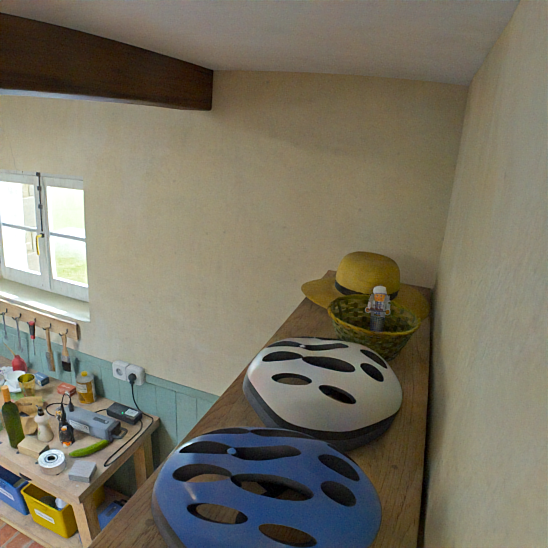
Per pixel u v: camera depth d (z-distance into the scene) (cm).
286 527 49.1
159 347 191.8
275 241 158.5
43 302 219.7
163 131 160.5
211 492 40.1
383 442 66.0
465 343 56.0
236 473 41.5
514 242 38.1
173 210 168.9
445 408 61.3
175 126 158.4
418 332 107.3
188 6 68.1
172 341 188.1
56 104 173.7
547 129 31.7
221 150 155.2
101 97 100.3
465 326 59.2
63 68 85.0
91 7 67.9
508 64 53.0
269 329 170.0
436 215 137.3
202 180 161.1
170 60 121.8
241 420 68.8
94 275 192.8
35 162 186.6
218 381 186.0
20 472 160.2
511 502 23.7
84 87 92.6
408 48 85.9
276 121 145.5
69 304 220.9
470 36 68.6
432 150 131.9
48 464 156.6
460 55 84.6
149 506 49.9
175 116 157.1
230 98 148.3
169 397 197.7
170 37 94.4
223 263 168.4
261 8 67.5
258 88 144.1
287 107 142.9
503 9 51.6
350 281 117.1
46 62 80.3
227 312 174.1
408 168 136.0
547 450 20.8
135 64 107.5
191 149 159.0
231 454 44.5
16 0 60.1
